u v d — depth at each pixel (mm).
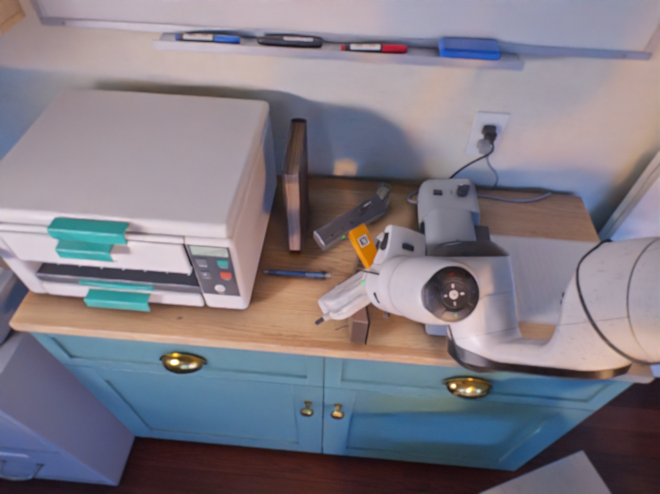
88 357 985
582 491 836
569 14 805
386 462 1448
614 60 873
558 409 981
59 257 776
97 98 909
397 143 1065
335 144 1082
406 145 1067
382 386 962
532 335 860
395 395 995
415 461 1383
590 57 857
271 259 966
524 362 519
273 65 938
